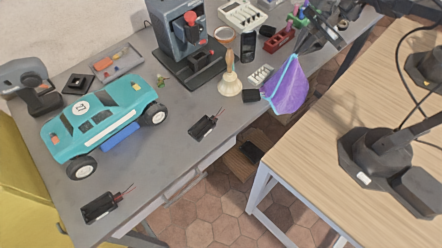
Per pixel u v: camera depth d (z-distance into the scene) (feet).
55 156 1.836
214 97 2.536
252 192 3.416
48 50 2.618
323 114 2.635
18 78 2.124
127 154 2.239
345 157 2.340
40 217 2.161
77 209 1.999
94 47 2.942
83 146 1.900
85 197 2.048
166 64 2.749
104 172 2.157
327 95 2.764
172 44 2.527
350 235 2.026
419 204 2.007
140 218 2.344
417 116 2.574
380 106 2.658
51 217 2.267
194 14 2.130
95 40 2.894
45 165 2.216
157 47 2.968
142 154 2.232
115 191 2.064
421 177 2.064
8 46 2.353
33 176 2.245
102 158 2.228
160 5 2.286
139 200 2.016
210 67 2.696
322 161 2.360
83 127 1.866
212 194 4.888
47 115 2.506
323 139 2.481
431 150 2.371
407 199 2.088
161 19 2.324
